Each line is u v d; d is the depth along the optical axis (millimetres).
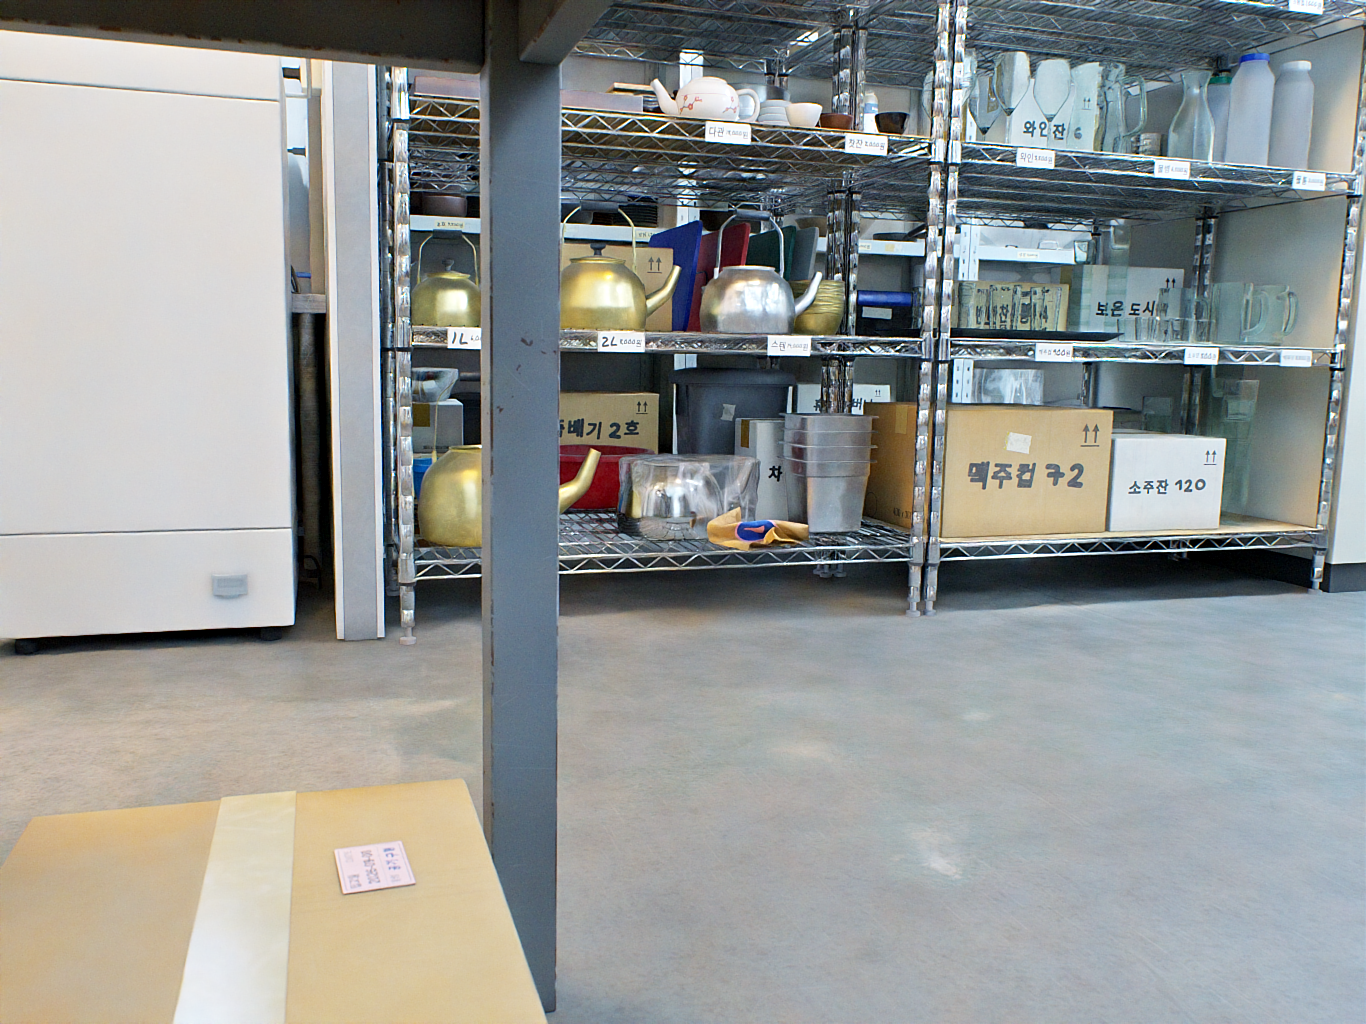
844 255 2606
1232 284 2834
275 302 1888
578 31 698
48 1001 532
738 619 2216
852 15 2488
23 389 1796
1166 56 2765
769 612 2283
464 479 2079
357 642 1984
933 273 2178
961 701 1710
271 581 1948
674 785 1353
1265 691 1796
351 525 1965
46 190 1767
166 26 726
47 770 1360
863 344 2631
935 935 1012
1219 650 2050
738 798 1317
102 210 1794
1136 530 2459
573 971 941
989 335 2319
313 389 2478
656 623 2170
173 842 706
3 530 1815
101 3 714
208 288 1855
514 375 803
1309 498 2628
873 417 2311
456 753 1445
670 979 931
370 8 760
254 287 1876
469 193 2758
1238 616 2333
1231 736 1574
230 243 1856
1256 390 2769
